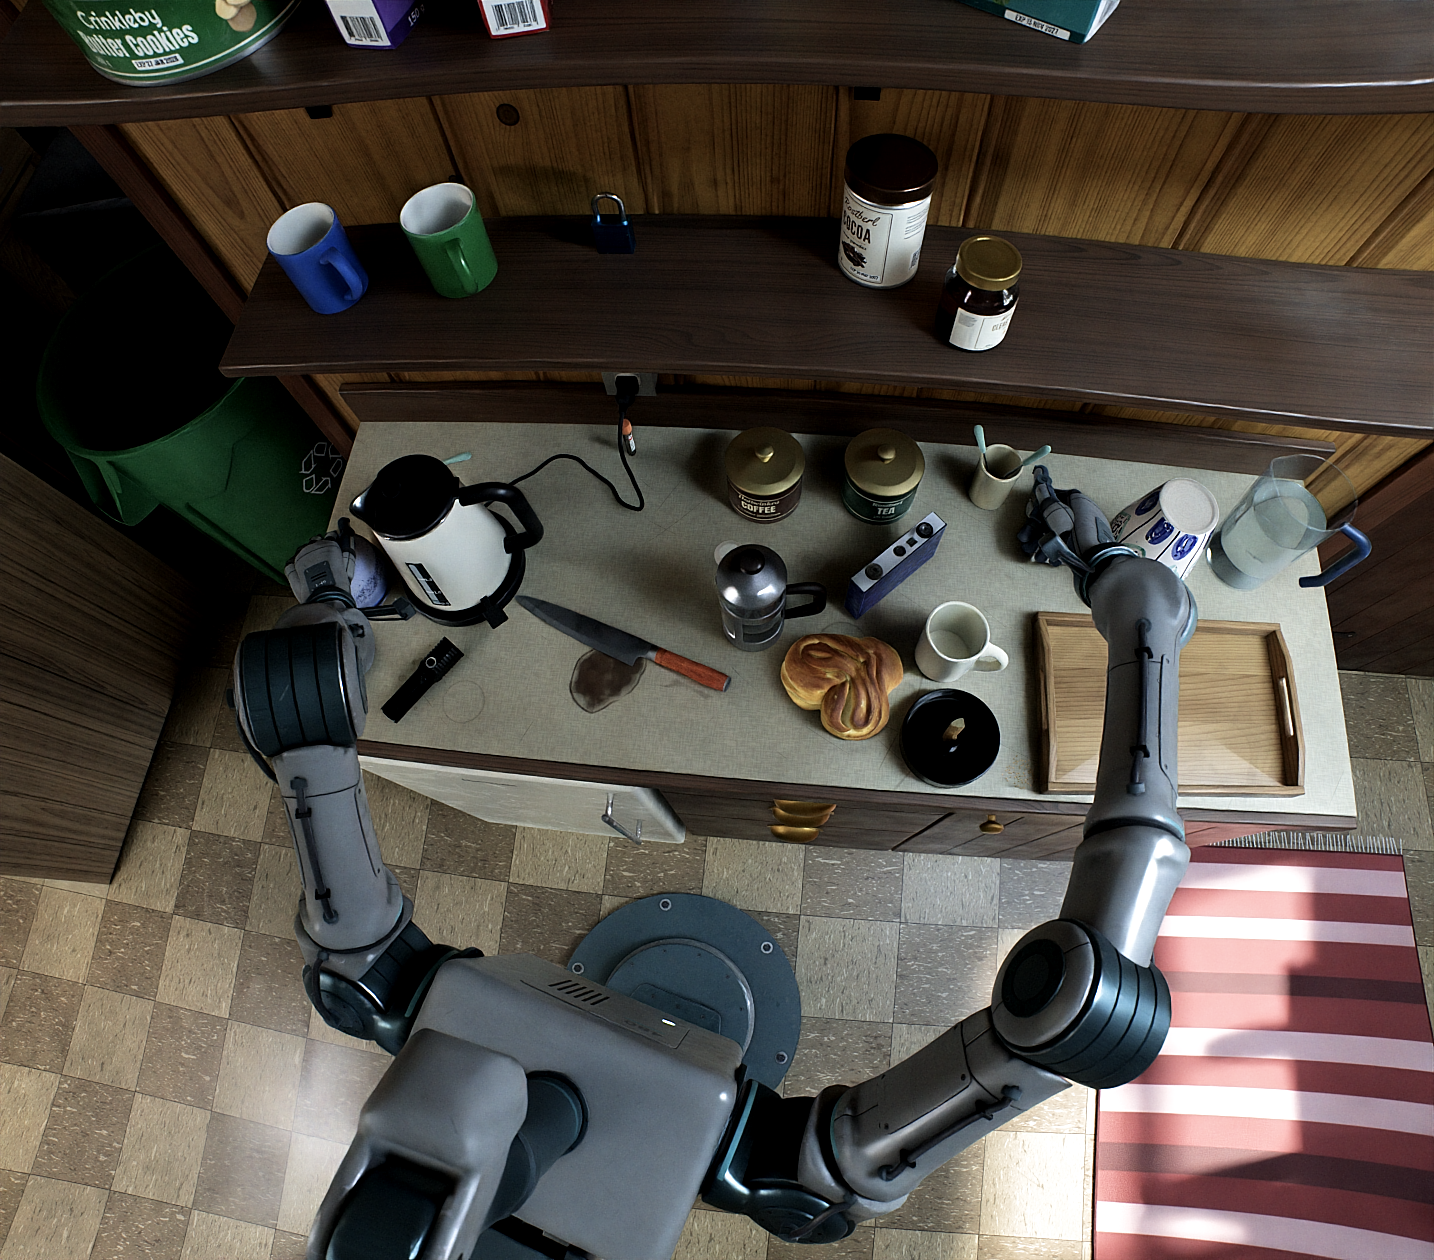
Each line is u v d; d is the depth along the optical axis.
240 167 0.806
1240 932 1.702
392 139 0.768
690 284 0.803
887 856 1.847
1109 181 0.723
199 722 2.094
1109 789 0.524
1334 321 0.737
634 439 1.215
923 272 0.788
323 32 0.515
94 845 1.884
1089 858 0.508
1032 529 0.816
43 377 1.561
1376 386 0.708
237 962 1.868
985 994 1.723
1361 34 0.433
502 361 0.792
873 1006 1.737
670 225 0.835
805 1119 0.608
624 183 0.810
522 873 1.899
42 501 1.595
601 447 1.215
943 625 1.055
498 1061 0.362
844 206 0.726
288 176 0.818
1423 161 0.653
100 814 1.894
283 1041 1.796
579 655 1.106
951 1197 1.581
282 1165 1.697
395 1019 0.630
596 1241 0.540
